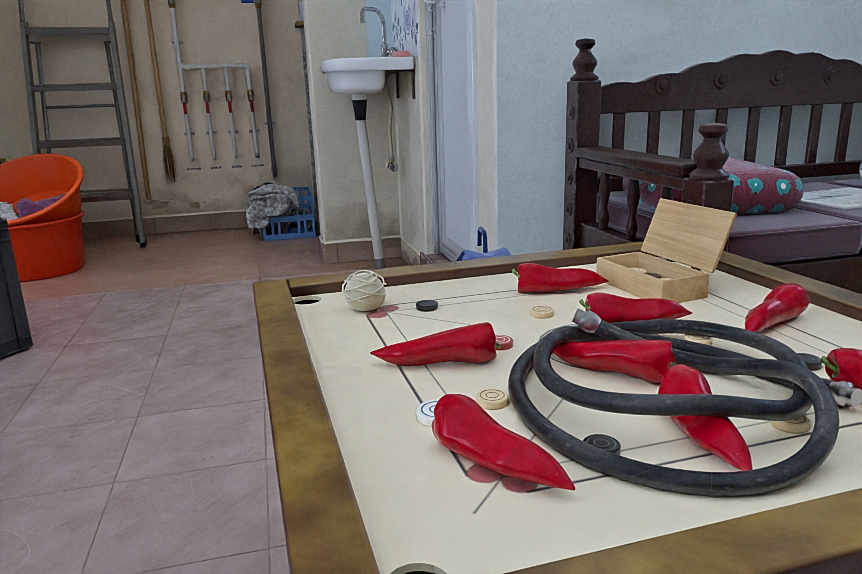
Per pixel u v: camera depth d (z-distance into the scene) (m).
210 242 3.632
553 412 0.599
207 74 3.754
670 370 0.587
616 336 0.691
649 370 0.631
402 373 0.691
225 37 3.726
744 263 1.003
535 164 1.841
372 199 2.837
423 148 2.609
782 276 0.932
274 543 1.189
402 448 0.547
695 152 1.280
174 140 3.802
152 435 1.581
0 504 1.329
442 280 1.020
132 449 1.521
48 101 3.593
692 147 1.949
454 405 0.532
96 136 3.697
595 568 0.382
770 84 1.871
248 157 3.928
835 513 0.424
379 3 2.859
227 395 1.779
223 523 1.249
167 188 3.862
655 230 1.001
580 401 0.554
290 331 0.776
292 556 0.400
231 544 1.190
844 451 0.523
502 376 0.677
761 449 0.529
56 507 1.313
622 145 1.813
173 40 3.666
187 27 3.666
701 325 0.736
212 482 1.382
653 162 1.408
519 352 0.736
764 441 0.541
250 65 3.797
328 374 0.694
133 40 3.617
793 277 0.925
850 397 0.574
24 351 2.136
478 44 1.843
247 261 3.195
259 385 1.834
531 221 1.884
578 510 0.461
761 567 0.379
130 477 1.409
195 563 1.144
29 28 3.360
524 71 1.763
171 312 2.476
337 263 3.107
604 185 1.678
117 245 3.628
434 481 0.500
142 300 2.633
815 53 1.880
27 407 1.745
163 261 3.245
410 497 0.481
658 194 1.531
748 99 1.866
